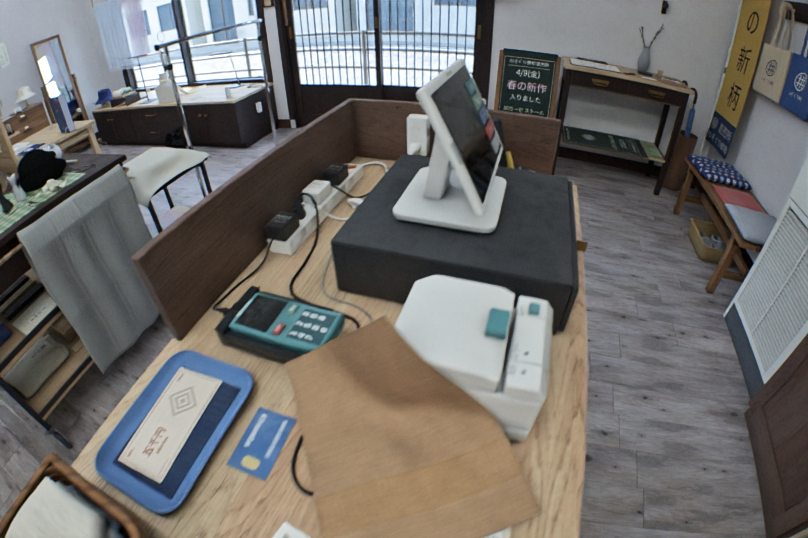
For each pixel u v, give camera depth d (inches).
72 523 10.07
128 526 10.68
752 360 55.34
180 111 71.33
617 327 68.30
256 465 15.73
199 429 16.78
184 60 146.14
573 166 122.96
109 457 14.99
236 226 24.59
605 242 89.36
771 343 50.40
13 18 104.16
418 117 35.12
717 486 42.89
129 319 56.47
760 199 76.34
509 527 13.34
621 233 92.46
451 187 25.82
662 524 40.36
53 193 43.74
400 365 14.99
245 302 21.94
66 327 57.75
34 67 124.33
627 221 96.94
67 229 42.83
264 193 26.85
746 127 83.75
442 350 15.04
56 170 46.32
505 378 14.79
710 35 86.90
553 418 17.53
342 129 36.29
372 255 21.84
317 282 25.34
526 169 32.74
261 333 19.97
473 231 22.37
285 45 131.43
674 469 46.18
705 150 108.73
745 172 84.29
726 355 61.20
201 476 15.09
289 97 144.81
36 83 128.30
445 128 17.96
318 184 30.94
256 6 123.74
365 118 37.71
